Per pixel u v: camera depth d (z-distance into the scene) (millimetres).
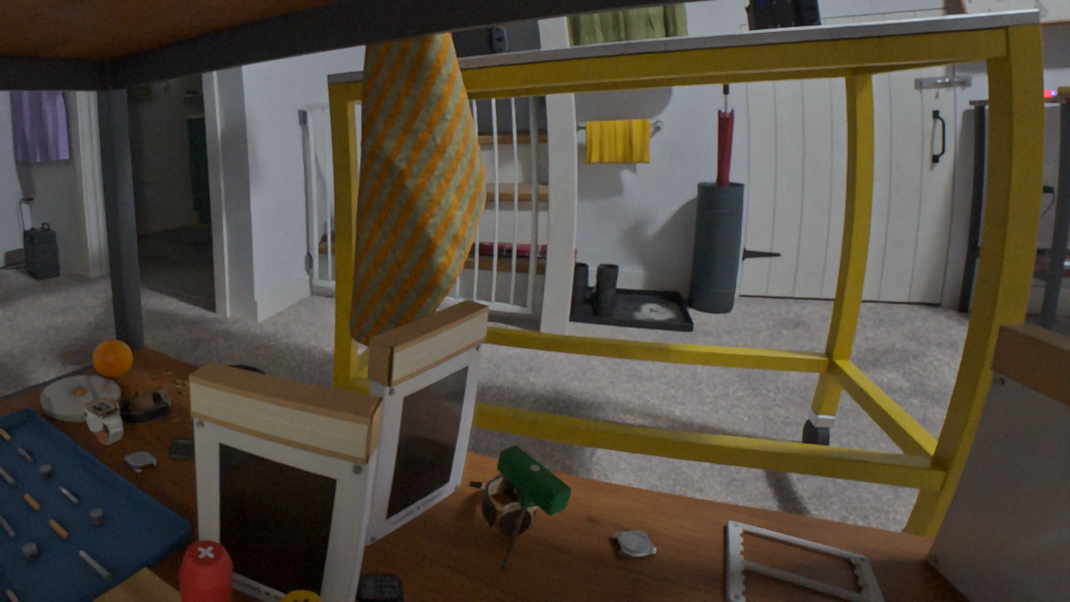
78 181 2386
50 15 575
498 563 307
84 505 486
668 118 1160
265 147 1684
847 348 342
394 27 524
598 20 1254
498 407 607
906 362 383
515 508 333
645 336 964
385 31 533
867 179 334
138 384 800
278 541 321
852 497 258
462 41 728
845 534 144
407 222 552
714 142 1037
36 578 370
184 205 3700
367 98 599
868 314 576
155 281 2252
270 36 658
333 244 1867
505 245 1443
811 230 775
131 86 896
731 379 643
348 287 777
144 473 549
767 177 896
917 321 451
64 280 2351
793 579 142
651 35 1121
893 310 532
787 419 457
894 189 566
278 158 1737
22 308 1939
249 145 1622
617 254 1315
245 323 1637
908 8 497
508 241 1531
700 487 438
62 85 870
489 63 590
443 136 532
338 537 288
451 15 471
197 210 3694
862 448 308
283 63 1779
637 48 440
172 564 391
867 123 331
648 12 1118
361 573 344
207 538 368
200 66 762
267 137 1693
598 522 305
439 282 527
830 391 354
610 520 301
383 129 580
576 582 252
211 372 365
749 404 547
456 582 302
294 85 1825
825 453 240
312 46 610
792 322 717
